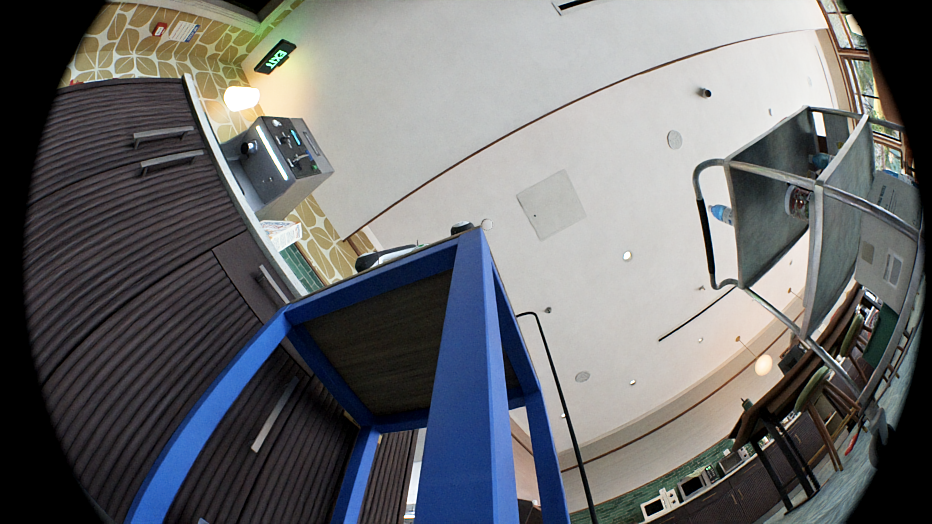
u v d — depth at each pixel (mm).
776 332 2885
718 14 1191
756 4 946
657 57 1515
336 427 606
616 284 2775
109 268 201
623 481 2970
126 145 248
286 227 895
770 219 634
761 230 653
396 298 528
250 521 252
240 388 334
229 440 330
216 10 741
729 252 2609
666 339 3084
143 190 309
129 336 217
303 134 1195
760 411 1034
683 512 1727
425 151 1886
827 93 1316
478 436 127
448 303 272
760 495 1158
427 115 1786
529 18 1480
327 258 1861
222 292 482
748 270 714
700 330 3057
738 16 1125
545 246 2623
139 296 264
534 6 1435
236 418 375
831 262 328
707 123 2054
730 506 1359
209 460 266
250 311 541
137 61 427
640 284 2775
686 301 2869
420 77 1675
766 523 714
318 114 1747
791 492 839
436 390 169
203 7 620
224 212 560
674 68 1868
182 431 193
